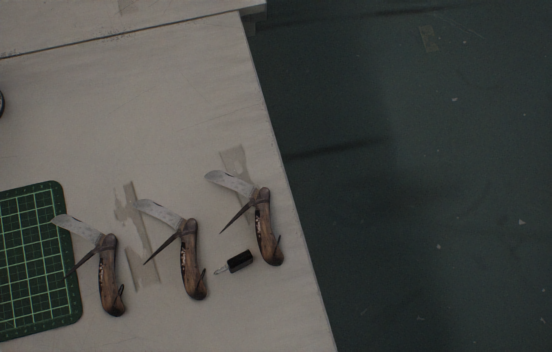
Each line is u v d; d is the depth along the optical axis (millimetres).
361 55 2004
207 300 1008
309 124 1918
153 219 1051
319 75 1976
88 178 1072
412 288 1756
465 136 1917
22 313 990
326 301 1738
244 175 1081
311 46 2010
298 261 1033
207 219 1053
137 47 1161
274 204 1065
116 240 1027
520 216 1836
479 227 1821
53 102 1119
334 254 1784
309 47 2009
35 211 1047
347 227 1811
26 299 998
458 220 1827
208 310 1003
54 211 1048
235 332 992
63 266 1017
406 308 1737
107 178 1073
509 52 2021
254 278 1022
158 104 1123
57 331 986
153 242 1038
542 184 1871
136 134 1102
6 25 1169
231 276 1022
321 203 1834
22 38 1161
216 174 1071
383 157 1887
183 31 1174
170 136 1102
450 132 1921
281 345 987
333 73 1979
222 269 1025
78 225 1035
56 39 1162
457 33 2040
